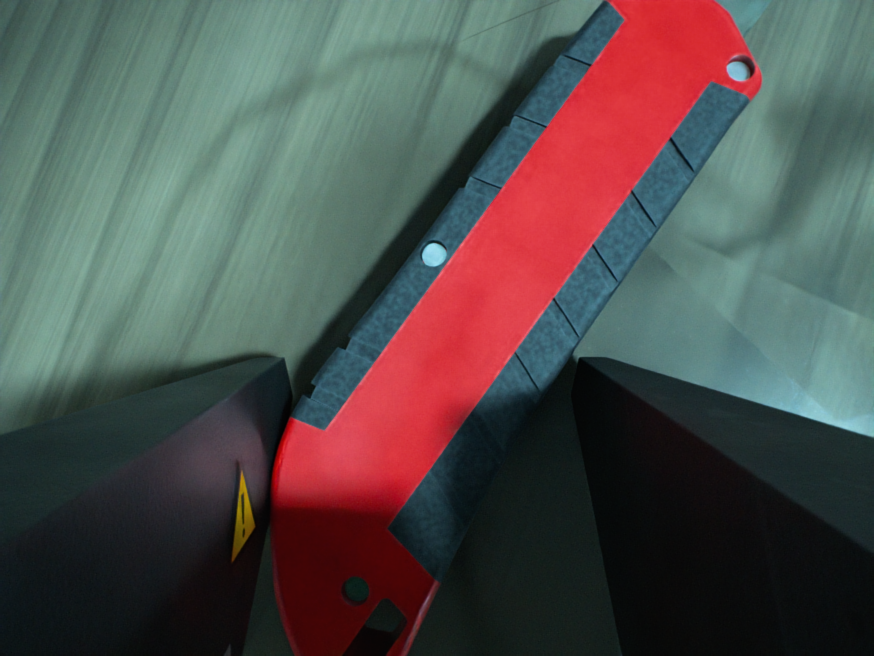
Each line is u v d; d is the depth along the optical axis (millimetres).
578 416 129
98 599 57
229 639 93
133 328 148
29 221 153
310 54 152
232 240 149
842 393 134
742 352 137
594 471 116
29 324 151
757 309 137
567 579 135
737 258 139
